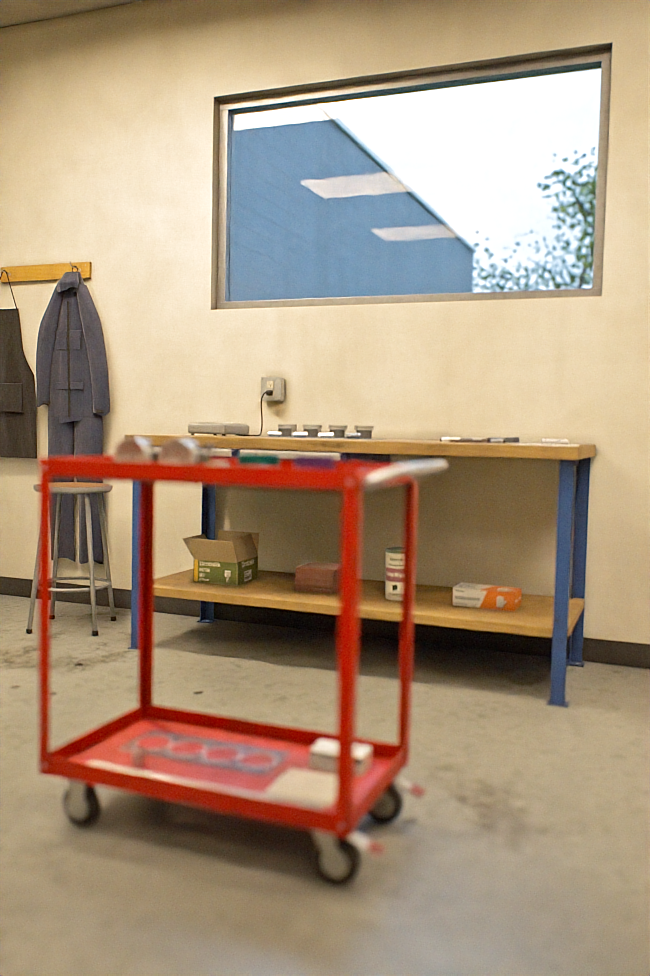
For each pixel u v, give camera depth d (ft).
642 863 6.296
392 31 12.456
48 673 6.510
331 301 13.215
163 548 14.312
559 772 7.958
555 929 5.432
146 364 14.258
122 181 14.254
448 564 12.540
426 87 12.643
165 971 4.927
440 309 12.398
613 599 11.718
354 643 5.615
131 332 14.334
